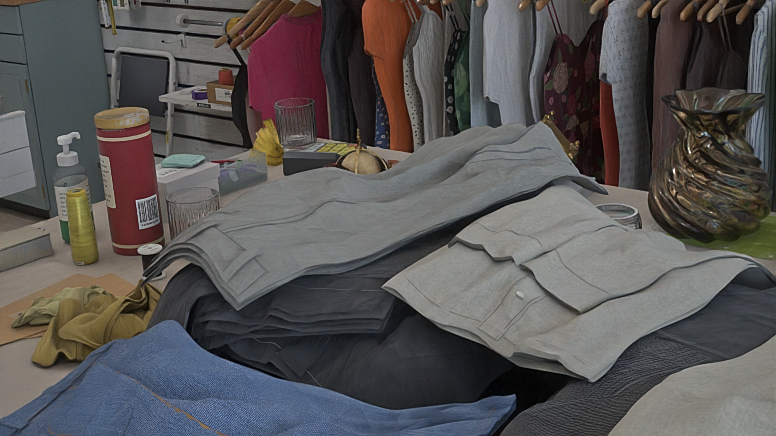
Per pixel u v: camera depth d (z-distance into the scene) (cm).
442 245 126.6
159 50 441.9
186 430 111.3
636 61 271.4
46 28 440.9
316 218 127.3
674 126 264.0
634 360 102.2
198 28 424.3
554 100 285.9
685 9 252.1
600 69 265.0
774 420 80.7
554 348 102.0
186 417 111.8
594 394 96.8
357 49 323.0
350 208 130.2
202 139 443.2
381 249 122.1
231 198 203.4
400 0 298.6
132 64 450.7
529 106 299.6
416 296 112.7
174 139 451.6
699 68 260.5
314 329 115.9
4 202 485.4
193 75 433.6
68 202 173.2
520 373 121.3
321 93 361.5
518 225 120.1
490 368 114.4
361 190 135.4
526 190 133.1
